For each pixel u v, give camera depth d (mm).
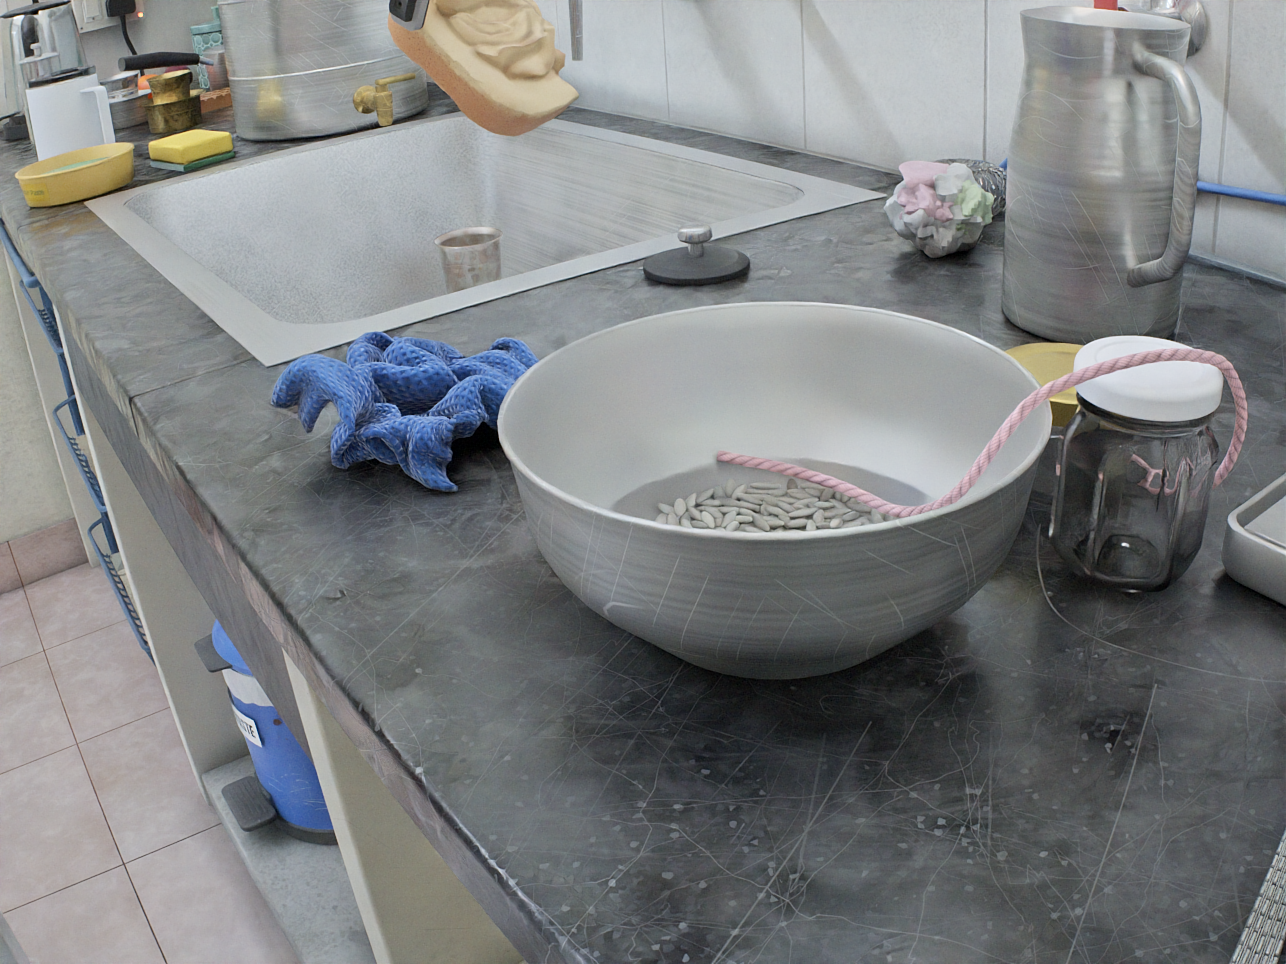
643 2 1111
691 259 712
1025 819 298
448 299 700
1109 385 351
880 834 299
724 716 347
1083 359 366
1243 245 677
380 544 450
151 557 1354
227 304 732
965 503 299
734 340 444
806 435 448
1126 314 562
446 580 424
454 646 388
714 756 332
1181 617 370
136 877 1402
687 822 309
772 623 310
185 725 1460
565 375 413
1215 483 399
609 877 293
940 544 304
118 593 1734
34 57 1378
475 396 504
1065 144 537
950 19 813
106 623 1944
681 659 374
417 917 680
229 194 1150
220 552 492
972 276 684
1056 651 361
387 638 394
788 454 448
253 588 450
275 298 1216
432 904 683
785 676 353
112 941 1302
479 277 1200
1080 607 381
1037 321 587
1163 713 329
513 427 376
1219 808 291
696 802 316
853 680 358
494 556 437
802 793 315
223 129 1390
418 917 681
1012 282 599
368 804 627
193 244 1145
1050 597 388
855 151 946
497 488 485
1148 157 526
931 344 415
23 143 1569
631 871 294
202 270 810
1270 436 480
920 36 843
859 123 931
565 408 415
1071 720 331
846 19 900
